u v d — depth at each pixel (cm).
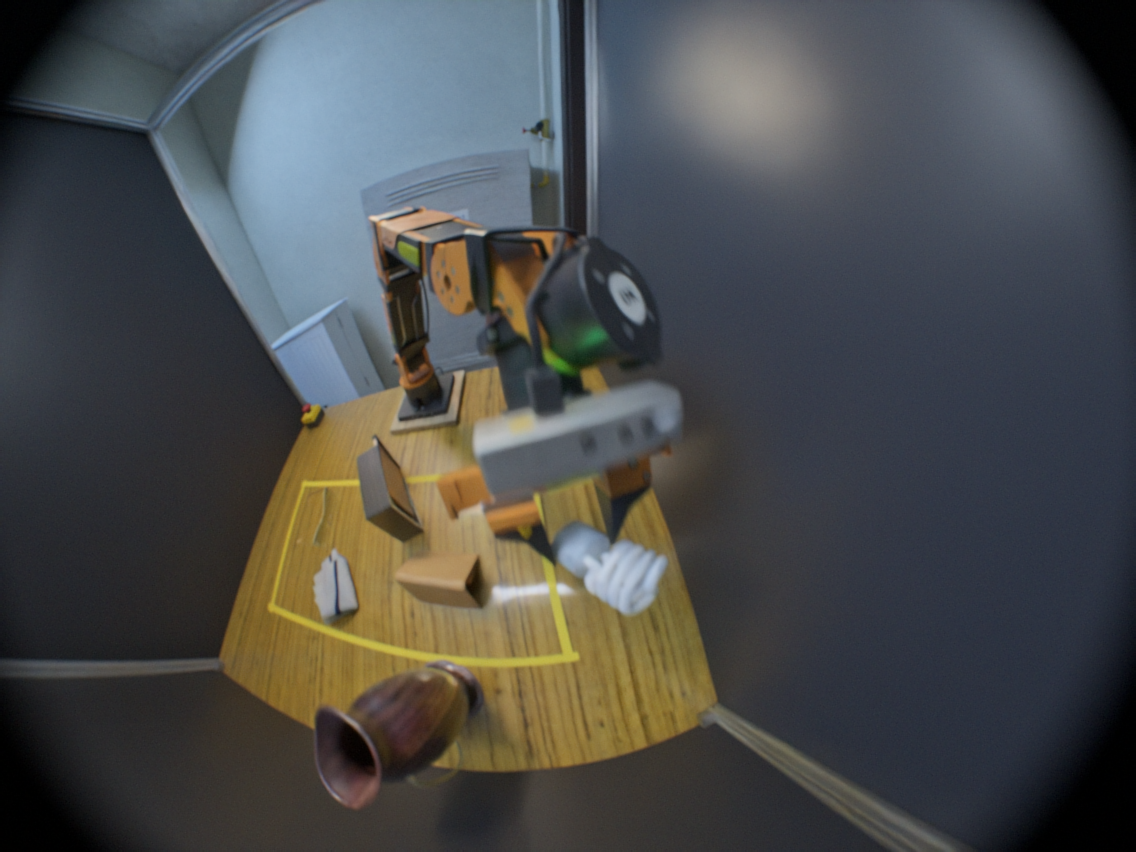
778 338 12.2
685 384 27.8
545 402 9.4
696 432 26.7
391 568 29.3
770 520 14.1
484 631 24.2
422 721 6.6
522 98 35.0
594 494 41.1
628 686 17.1
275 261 45.5
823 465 9.0
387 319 32.0
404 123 31.0
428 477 43.2
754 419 16.7
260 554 20.8
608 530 19.9
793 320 10.2
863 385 5.6
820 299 7.3
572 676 19.2
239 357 23.7
